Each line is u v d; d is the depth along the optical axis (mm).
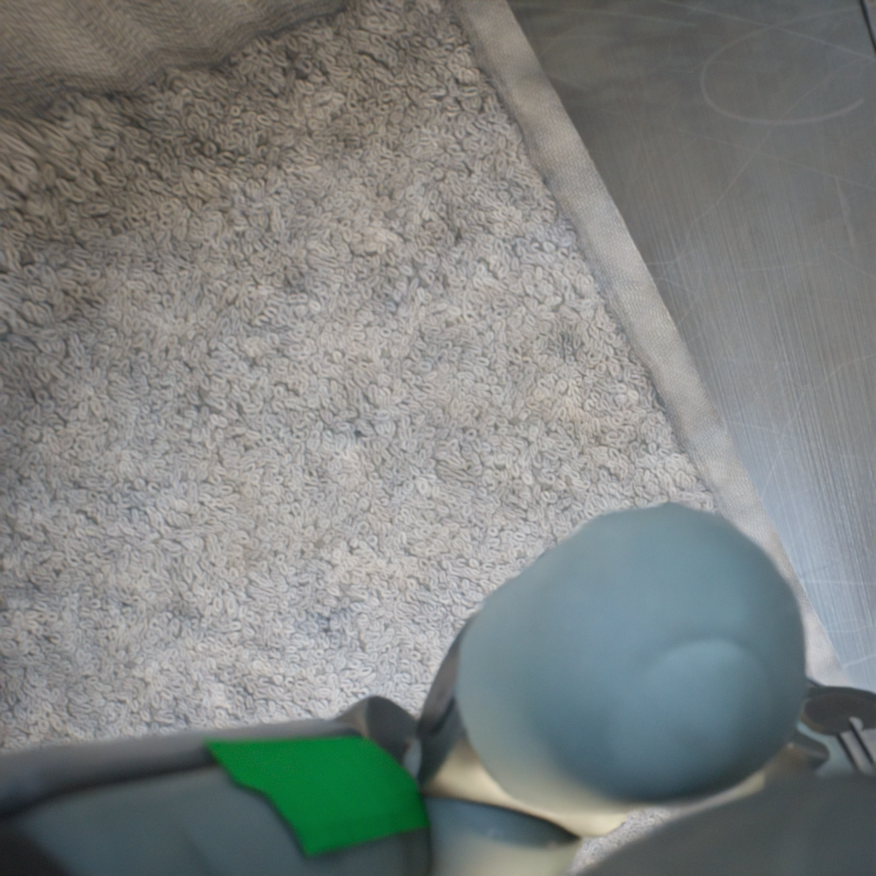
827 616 227
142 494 162
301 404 168
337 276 163
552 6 164
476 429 181
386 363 171
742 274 195
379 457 176
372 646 186
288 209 156
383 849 59
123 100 142
